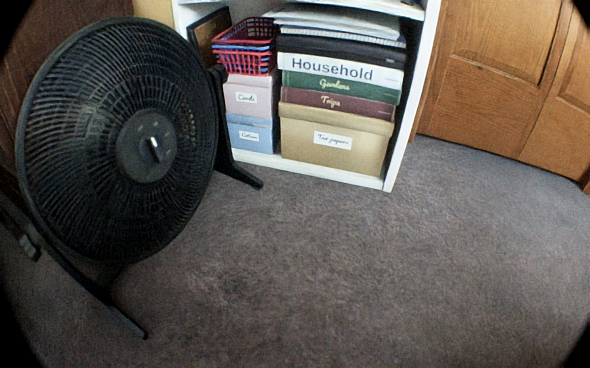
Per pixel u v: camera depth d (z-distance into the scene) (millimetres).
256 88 729
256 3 778
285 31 594
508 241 698
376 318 573
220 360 497
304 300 606
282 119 773
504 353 468
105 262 442
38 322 449
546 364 406
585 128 695
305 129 777
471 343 505
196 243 695
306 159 850
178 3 570
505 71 730
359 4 499
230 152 785
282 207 785
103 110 457
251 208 779
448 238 717
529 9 545
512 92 760
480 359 472
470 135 931
